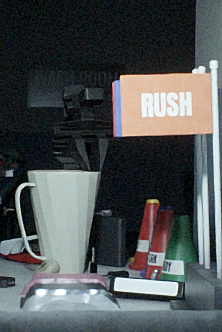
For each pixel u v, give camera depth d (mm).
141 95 1256
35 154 10774
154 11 10819
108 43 10795
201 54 2127
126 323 1159
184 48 10851
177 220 1565
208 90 1262
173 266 1554
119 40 10802
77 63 10765
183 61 10854
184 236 1560
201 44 2128
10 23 10719
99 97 1984
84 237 1786
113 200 10844
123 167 10841
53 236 1768
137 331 1160
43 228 1777
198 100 1261
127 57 10812
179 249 1556
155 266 1658
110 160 10830
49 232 1770
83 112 2037
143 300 1509
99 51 10790
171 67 10847
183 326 1164
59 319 1155
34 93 10743
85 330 1156
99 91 1987
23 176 8818
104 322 1158
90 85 10781
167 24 10832
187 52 10855
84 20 10771
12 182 4632
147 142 10852
